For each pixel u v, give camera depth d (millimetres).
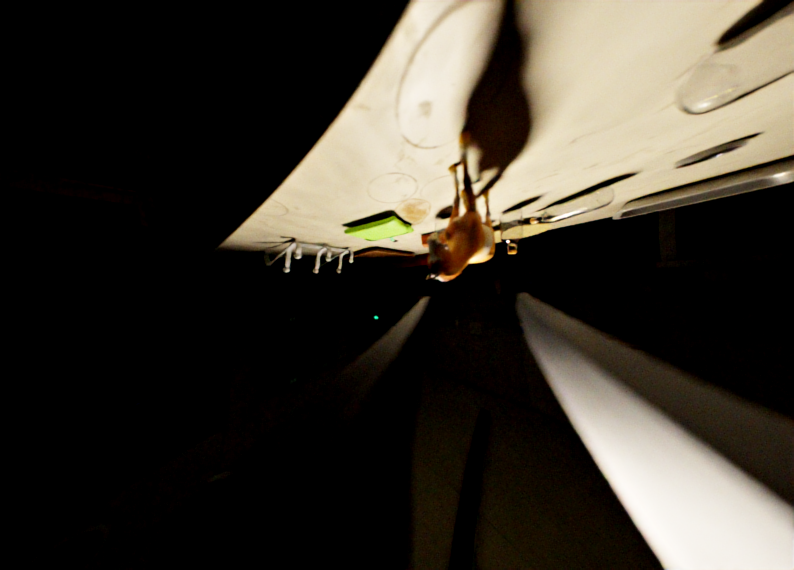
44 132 1189
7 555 1227
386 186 258
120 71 859
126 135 1045
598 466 1562
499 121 177
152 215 1018
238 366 1687
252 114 932
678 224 1504
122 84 900
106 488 1350
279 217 351
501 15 119
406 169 225
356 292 2799
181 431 1498
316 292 1804
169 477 1484
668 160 305
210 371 1575
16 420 1200
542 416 1928
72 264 1268
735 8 151
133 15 720
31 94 902
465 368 2390
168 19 627
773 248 1383
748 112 245
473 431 1730
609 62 155
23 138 843
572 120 194
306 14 659
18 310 1194
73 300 1262
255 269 1729
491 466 1474
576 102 177
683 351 1517
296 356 1629
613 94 179
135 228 1392
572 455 1607
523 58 138
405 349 62
